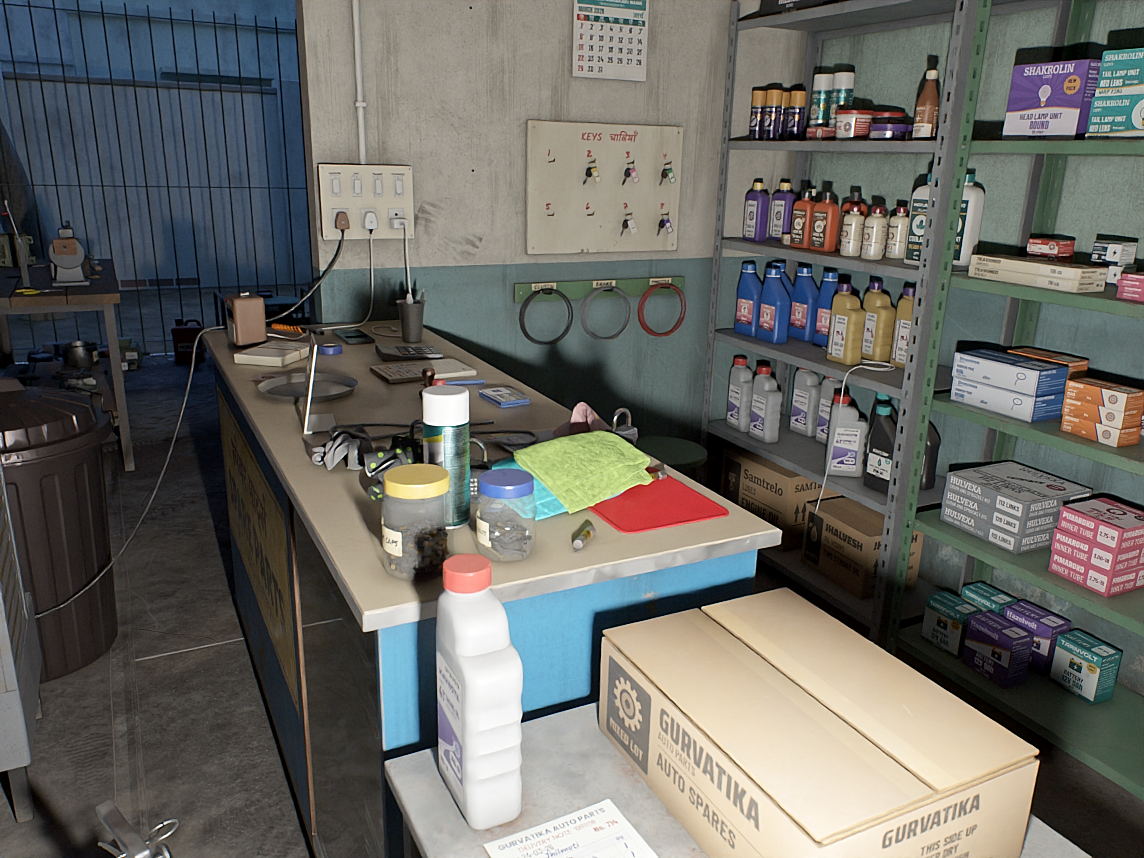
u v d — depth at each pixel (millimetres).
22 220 6976
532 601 1123
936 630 2522
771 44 3071
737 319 3171
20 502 2263
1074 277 2018
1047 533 2301
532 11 2671
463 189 2723
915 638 2576
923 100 2359
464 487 1219
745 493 3249
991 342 2617
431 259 2738
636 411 3234
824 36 3050
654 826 907
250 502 2058
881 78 2867
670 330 3167
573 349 3047
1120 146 1871
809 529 2987
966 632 2463
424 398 1182
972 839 818
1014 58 2454
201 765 2126
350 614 1655
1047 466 2503
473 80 2647
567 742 1031
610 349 3113
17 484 2246
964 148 2196
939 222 2299
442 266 2759
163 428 4602
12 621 1909
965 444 2738
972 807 803
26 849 1867
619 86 2861
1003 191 2528
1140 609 2008
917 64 2739
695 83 2980
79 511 2399
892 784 780
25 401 2333
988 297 2609
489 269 2831
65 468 2330
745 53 3035
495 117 2707
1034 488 2331
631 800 942
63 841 1889
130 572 3062
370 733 1745
